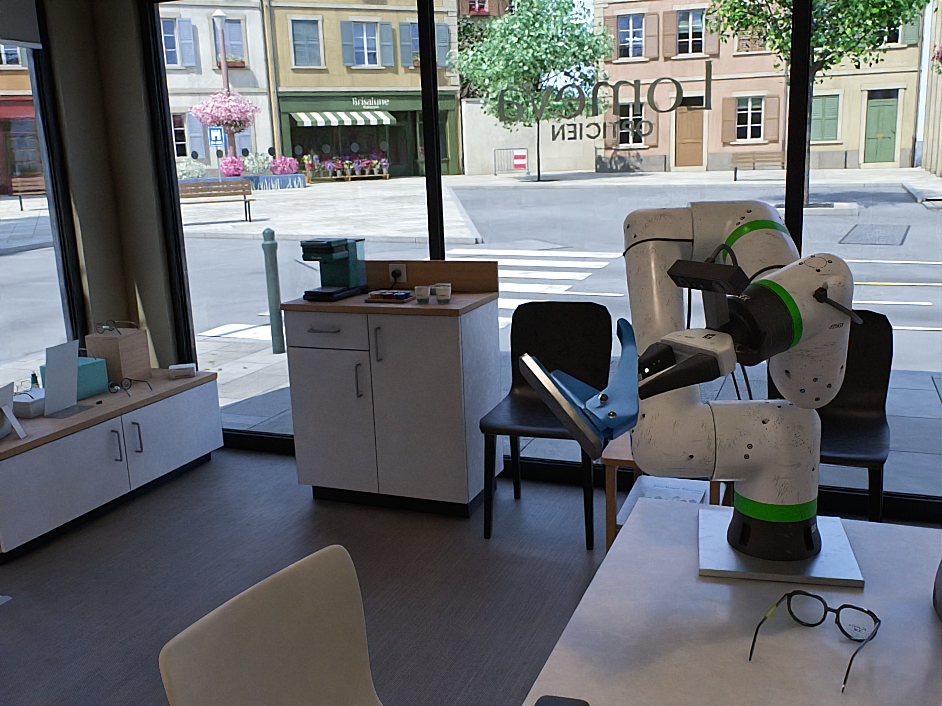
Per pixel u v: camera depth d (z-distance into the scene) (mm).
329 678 1497
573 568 3118
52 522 3455
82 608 2972
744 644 1240
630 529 1631
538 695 1141
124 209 4470
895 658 1192
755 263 1483
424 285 3503
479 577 3079
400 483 3592
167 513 3764
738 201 1633
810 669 1174
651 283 1580
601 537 3360
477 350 3523
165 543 3463
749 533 1494
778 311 1155
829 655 1205
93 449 3632
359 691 1541
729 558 1473
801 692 1126
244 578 3142
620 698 1128
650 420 1469
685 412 1463
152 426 3945
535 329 3619
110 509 3823
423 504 3655
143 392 4004
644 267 1596
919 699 1102
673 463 1453
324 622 1496
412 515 3640
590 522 3237
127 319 4596
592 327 3538
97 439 3650
